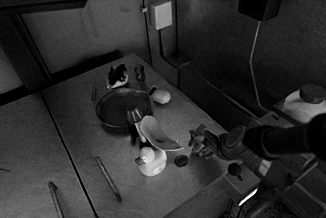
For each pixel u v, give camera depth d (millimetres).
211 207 821
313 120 316
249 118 1155
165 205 611
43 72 1076
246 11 798
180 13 1246
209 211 837
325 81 748
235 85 1130
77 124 839
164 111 852
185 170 678
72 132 814
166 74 1533
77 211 617
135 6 1140
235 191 667
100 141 777
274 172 1176
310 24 713
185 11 1202
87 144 772
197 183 647
